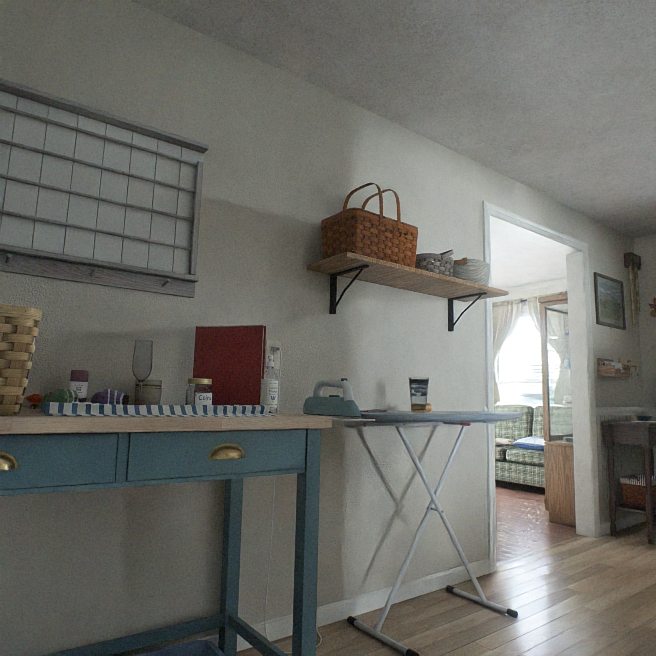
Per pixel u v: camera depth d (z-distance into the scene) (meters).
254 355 1.710
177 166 1.857
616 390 3.855
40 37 1.623
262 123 2.120
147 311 1.754
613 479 3.532
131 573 1.636
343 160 2.376
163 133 1.788
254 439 1.349
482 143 2.803
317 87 2.324
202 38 1.986
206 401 1.486
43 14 1.634
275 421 1.361
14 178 1.508
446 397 2.651
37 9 1.624
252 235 2.039
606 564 2.873
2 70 1.547
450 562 2.551
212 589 1.794
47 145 1.595
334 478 2.166
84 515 1.570
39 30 1.622
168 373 1.778
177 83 1.903
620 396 3.888
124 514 1.642
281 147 2.167
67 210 1.617
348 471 2.215
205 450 1.263
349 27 1.937
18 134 1.547
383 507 2.316
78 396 1.388
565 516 3.791
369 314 2.380
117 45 1.776
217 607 1.798
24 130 1.558
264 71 2.152
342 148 2.380
